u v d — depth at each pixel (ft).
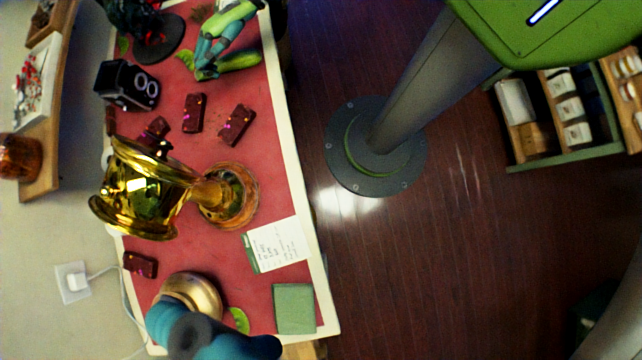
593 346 0.469
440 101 1.733
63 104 1.314
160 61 1.782
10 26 0.683
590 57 0.535
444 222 4.278
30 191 0.882
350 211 4.213
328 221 4.185
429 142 4.363
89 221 1.495
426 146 4.197
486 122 4.458
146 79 1.501
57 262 1.099
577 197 4.484
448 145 4.379
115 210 0.658
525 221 4.365
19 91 0.855
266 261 1.732
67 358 0.902
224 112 1.791
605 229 4.490
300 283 1.722
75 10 1.004
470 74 1.296
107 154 1.616
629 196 4.622
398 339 4.095
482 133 4.435
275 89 1.821
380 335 4.087
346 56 4.405
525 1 0.575
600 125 3.009
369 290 4.137
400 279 4.174
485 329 4.177
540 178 4.449
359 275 4.147
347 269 4.145
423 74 1.585
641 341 0.329
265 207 1.759
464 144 4.398
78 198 1.419
